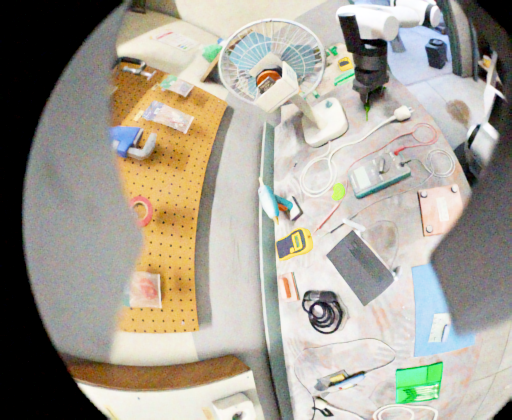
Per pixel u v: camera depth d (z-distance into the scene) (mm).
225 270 407
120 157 197
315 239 443
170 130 318
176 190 324
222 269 401
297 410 306
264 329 438
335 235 407
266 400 305
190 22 309
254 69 284
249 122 630
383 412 159
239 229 483
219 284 380
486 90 128
